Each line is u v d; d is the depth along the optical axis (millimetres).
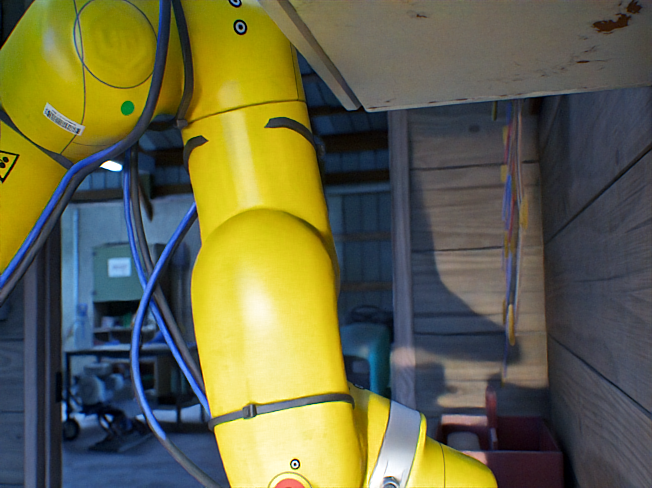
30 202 433
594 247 765
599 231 725
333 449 353
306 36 365
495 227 1594
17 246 435
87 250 9432
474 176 1611
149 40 346
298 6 319
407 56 391
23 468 1866
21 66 340
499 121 1603
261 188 387
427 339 1618
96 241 9405
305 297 351
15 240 432
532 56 396
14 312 1895
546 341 1639
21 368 1881
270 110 388
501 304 1581
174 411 7938
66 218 9537
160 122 8652
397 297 1637
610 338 681
